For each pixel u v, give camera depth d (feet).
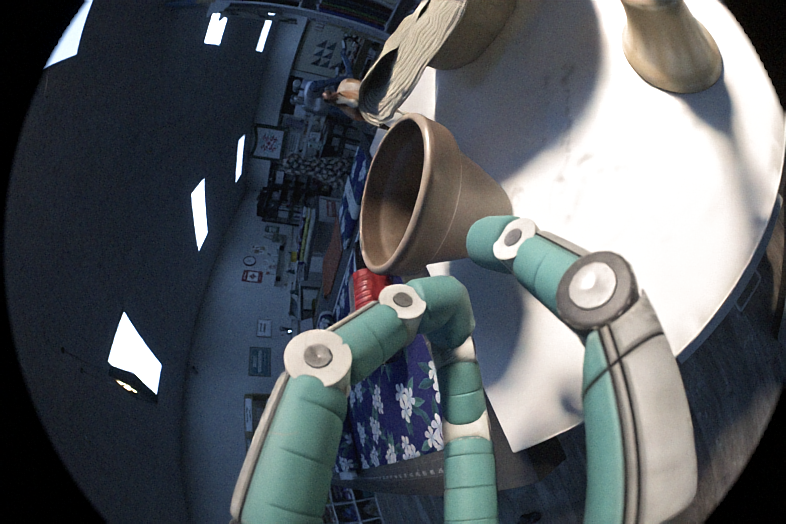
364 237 0.668
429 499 4.773
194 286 10.560
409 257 0.450
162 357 6.161
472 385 0.262
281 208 20.096
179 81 4.816
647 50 0.191
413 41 0.563
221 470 5.848
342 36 16.019
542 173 0.524
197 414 7.219
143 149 4.194
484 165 0.716
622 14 0.233
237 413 8.436
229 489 5.320
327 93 0.916
